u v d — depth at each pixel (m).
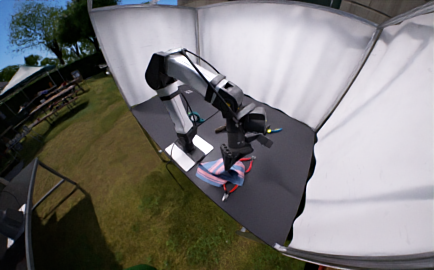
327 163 0.432
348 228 0.154
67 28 2.617
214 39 0.872
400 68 0.121
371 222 0.110
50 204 0.777
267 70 0.772
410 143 0.087
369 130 0.234
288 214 0.389
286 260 0.795
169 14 0.638
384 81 0.189
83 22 3.262
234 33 0.736
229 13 0.644
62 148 1.482
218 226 1.030
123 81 0.709
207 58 1.062
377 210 0.109
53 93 2.464
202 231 0.975
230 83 0.277
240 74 0.956
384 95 0.190
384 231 0.079
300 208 1.147
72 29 3.086
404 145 0.101
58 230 0.627
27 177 0.401
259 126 0.282
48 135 1.629
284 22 0.496
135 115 0.785
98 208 0.975
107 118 2.144
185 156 0.551
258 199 0.435
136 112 0.813
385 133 0.157
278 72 0.742
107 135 1.816
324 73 0.529
